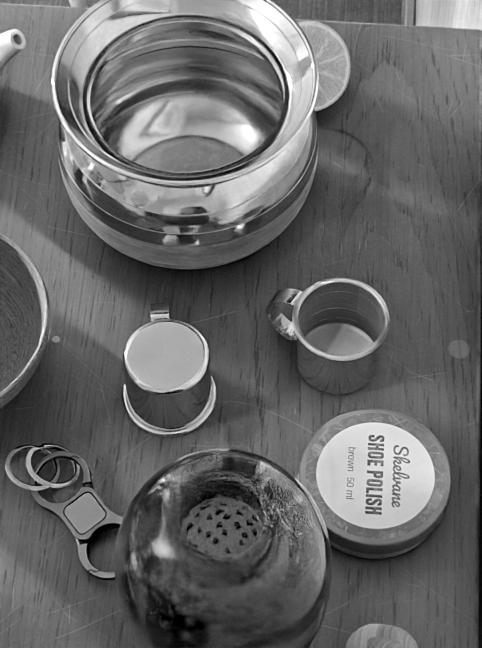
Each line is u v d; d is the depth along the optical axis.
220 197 0.917
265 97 1.019
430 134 1.039
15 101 1.053
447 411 0.947
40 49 1.073
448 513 0.917
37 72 1.064
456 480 0.926
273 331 0.972
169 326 0.922
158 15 0.959
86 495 0.911
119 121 1.023
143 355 0.914
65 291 0.986
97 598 0.894
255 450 0.936
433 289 0.986
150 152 1.026
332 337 0.969
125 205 0.923
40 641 0.883
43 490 0.925
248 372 0.960
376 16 2.119
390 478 0.900
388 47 1.072
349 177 1.024
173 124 1.033
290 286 0.987
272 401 0.950
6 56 1.000
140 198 0.918
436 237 1.003
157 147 1.028
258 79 1.015
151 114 1.030
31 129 1.042
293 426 0.943
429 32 1.078
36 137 1.040
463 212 1.012
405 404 0.949
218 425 0.943
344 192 1.019
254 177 0.920
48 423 0.944
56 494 0.923
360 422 0.916
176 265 0.953
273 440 0.939
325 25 1.032
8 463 0.920
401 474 0.901
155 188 0.915
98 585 0.898
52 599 0.894
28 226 1.008
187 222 0.921
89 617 0.889
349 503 0.893
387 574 0.900
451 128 1.042
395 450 0.908
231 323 0.975
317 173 1.026
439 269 0.992
